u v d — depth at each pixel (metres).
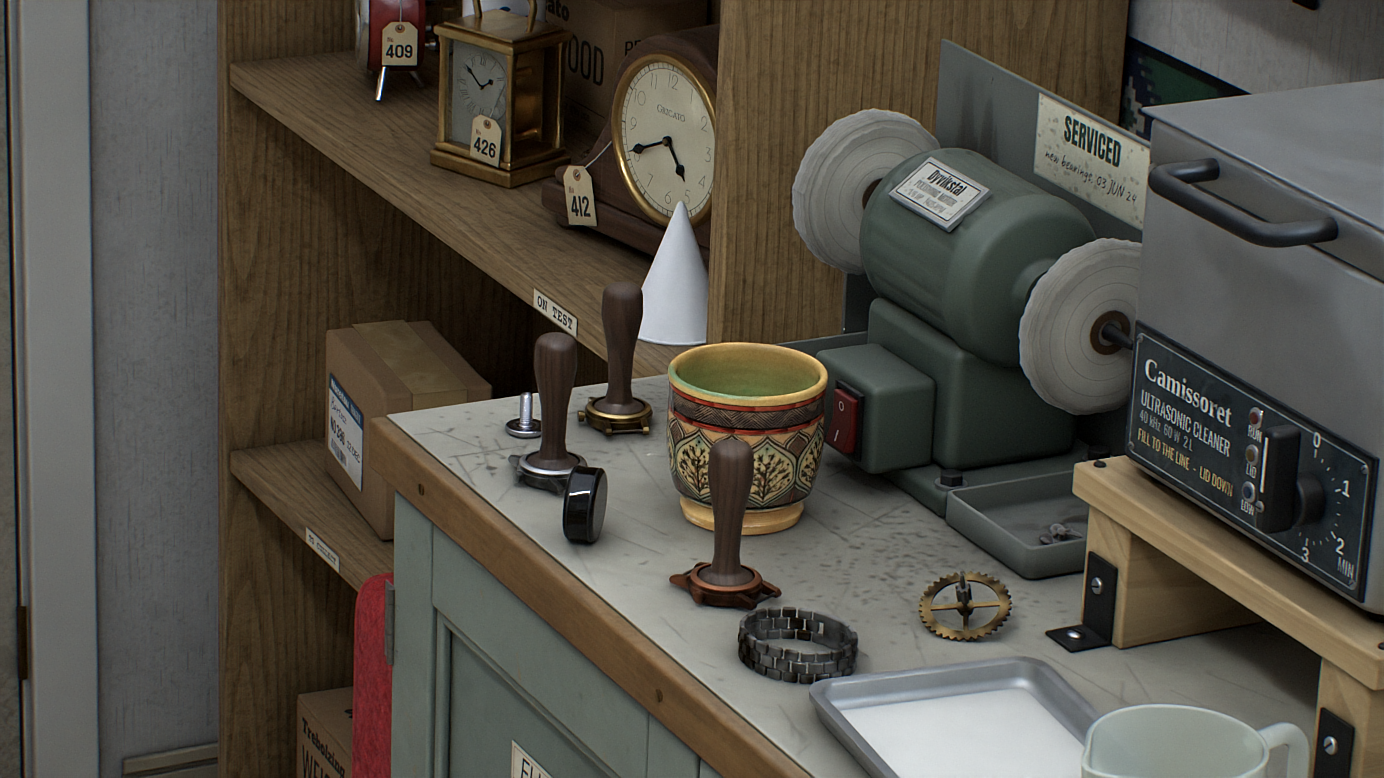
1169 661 2.144
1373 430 1.938
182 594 3.739
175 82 3.562
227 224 3.441
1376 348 1.928
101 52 3.519
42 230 3.536
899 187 2.347
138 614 3.725
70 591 3.669
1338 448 1.962
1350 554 1.965
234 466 3.511
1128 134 2.331
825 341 2.530
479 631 2.334
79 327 3.584
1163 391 2.093
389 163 3.152
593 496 2.238
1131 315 2.245
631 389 2.488
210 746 3.801
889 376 2.328
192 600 3.746
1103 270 2.227
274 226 3.463
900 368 2.341
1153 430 2.106
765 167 2.619
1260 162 1.999
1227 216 1.948
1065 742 2.036
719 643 2.142
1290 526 1.981
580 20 3.231
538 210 3.059
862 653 2.137
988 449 2.339
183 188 3.600
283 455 3.511
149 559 3.711
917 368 2.346
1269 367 2.008
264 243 3.464
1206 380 2.056
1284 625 2.005
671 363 2.283
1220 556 2.049
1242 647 2.164
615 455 2.385
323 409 3.546
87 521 3.653
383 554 3.318
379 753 3.269
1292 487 1.973
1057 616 2.193
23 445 3.611
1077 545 2.240
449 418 2.430
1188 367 2.069
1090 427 2.409
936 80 2.658
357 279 3.518
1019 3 2.669
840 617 2.180
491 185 3.111
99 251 3.583
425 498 2.363
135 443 3.664
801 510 2.300
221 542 3.554
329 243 3.493
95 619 3.691
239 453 3.511
